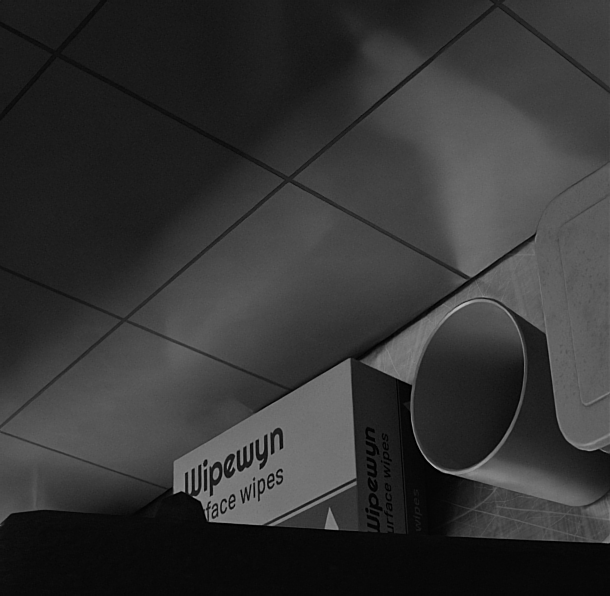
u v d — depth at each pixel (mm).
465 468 640
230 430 854
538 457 646
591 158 729
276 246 765
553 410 641
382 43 643
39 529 53
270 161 705
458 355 692
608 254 570
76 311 796
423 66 659
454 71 664
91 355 836
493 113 692
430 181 732
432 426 682
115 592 50
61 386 862
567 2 632
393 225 760
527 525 731
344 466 766
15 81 637
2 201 708
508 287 788
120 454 941
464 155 717
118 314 803
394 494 774
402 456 790
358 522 745
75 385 862
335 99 672
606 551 54
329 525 762
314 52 644
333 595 51
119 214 728
